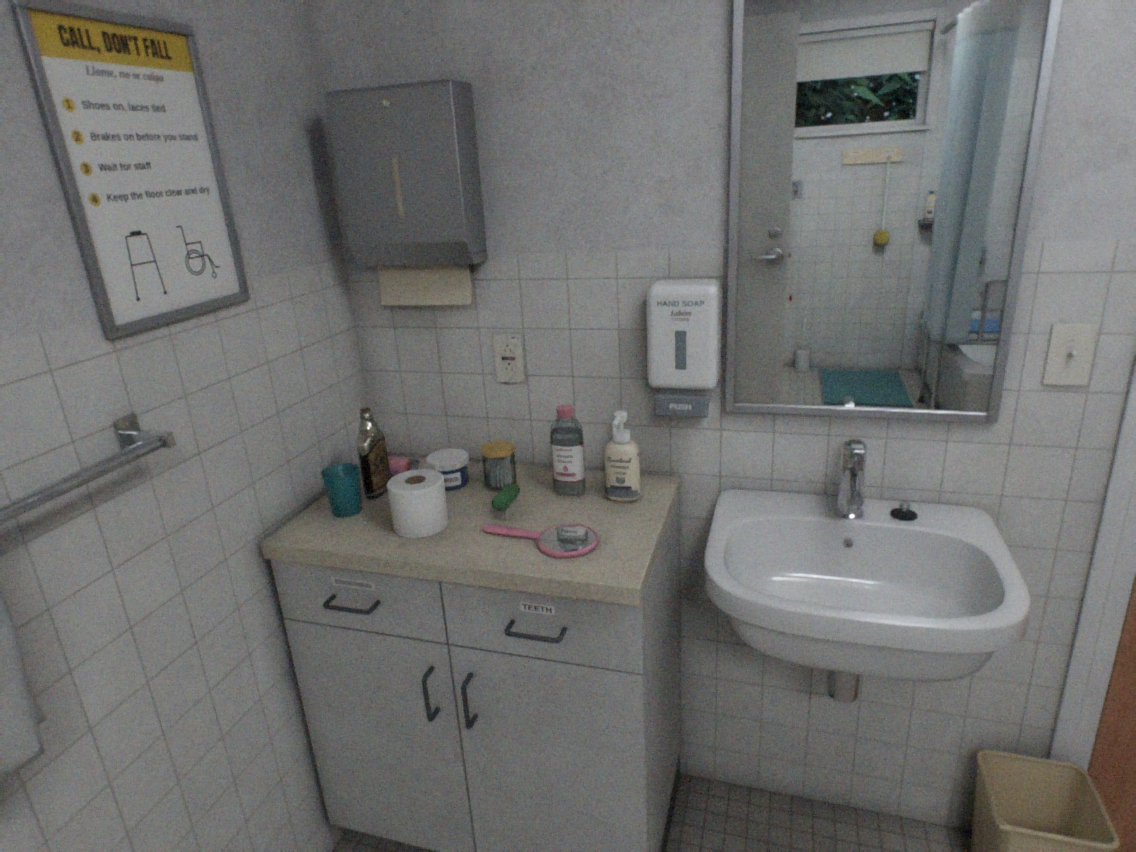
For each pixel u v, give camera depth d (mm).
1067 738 1522
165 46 1165
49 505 1024
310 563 1396
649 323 1406
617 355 1546
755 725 1765
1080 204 1208
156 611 1209
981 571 1275
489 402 1681
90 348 1072
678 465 1591
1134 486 1318
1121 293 1233
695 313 1370
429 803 1555
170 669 1243
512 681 1363
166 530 1221
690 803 1801
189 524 1268
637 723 1306
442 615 1359
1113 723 1484
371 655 1454
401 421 1774
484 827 1528
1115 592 1392
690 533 1639
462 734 1452
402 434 1787
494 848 1541
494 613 1319
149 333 1170
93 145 1055
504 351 1617
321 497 1627
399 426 1781
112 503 1120
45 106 979
